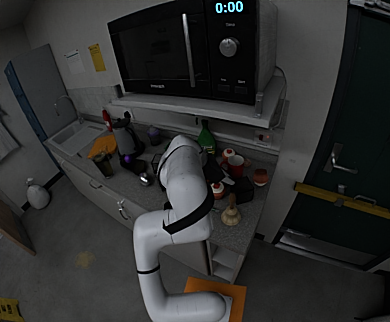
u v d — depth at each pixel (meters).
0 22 0.861
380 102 0.463
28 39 1.381
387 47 0.336
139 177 0.870
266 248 1.402
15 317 0.806
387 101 0.441
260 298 1.094
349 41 0.396
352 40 0.388
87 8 0.797
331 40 0.434
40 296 1.095
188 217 0.313
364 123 0.551
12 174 1.715
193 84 0.398
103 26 0.851
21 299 1.022
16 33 1.222
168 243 0.342
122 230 1.689
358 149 0.628
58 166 2.179
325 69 0.511
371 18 0.314
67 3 0.820
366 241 0.875
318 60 0.506
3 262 1.302
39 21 1.078
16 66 1.026
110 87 1.183
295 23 0.465
